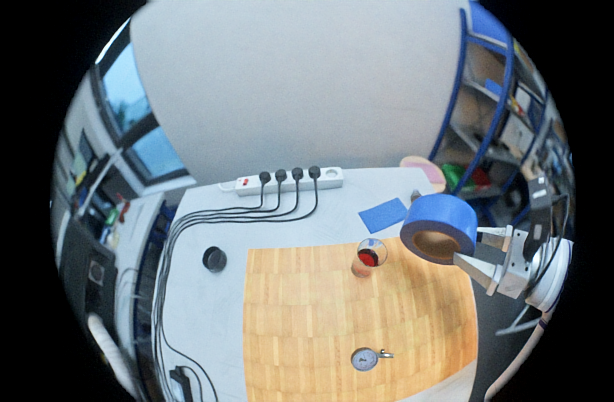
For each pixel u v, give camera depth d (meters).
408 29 0.360
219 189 0.564
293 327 0.292
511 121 0.543
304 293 0.339
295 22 0.398
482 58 0.282
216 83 0.599
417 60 0.504
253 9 0.300
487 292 0.103
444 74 0.520
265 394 0.178
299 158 1.080
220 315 0.305
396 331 0.260
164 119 0.668
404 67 0.558
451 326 0.227
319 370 0.225
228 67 0.543
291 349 0.260
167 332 0.245
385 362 0.217
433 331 0.236
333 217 0.456
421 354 0.207
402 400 0.130
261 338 0.275
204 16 0.245
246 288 0.350
